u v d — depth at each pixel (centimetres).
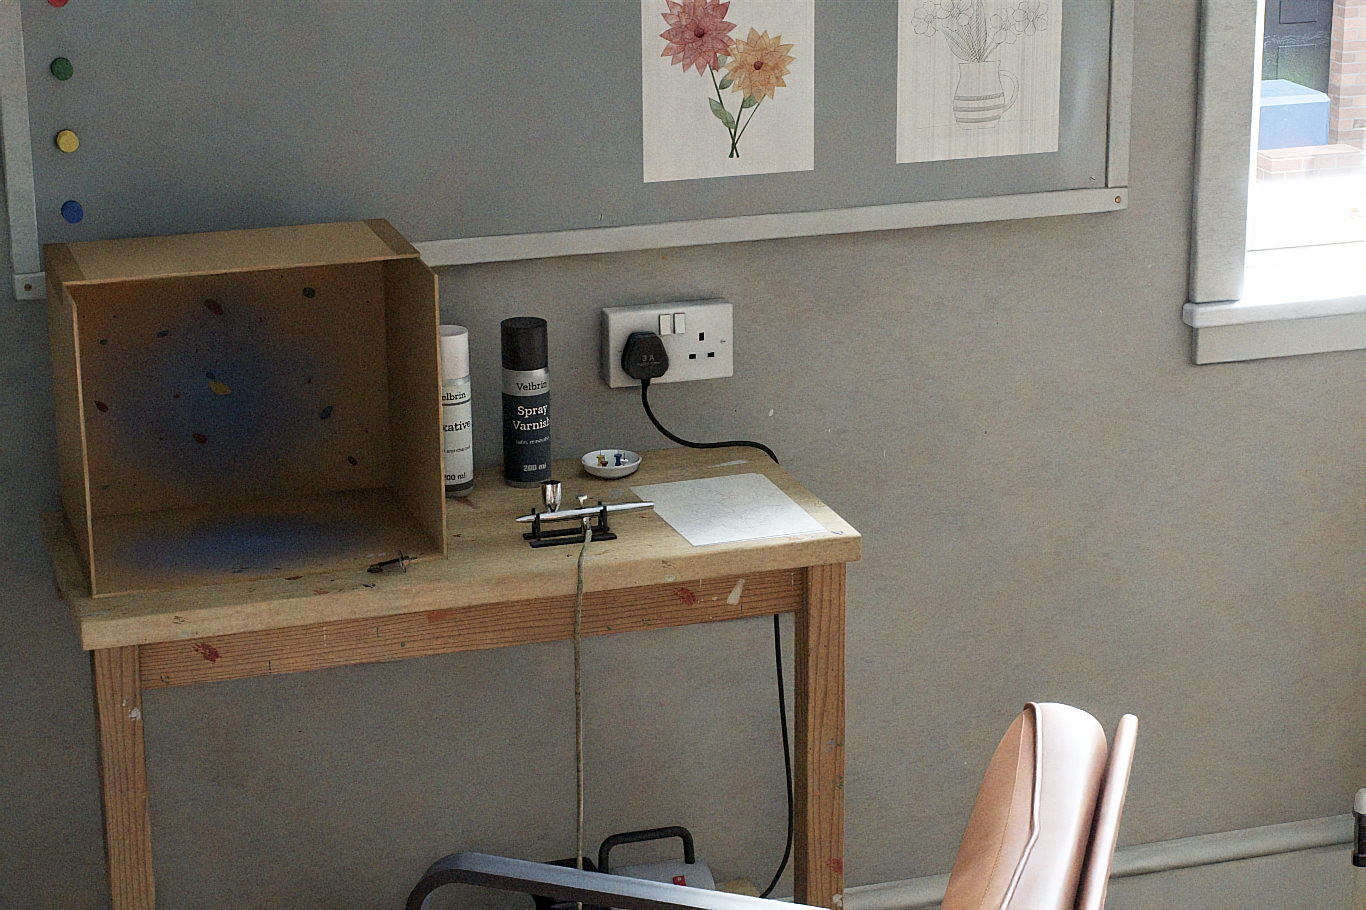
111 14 309.6
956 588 361.1
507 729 348.1
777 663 352.8
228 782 339.3
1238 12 348.6
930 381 352.2
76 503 303.7
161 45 312.0
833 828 324.8
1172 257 357.4
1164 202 355.0
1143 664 372.3
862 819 366.2
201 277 316.8
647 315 335.1
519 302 333.8
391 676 341.8
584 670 349.0
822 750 321.7
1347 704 383.4
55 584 325.0
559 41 325.0
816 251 343.0
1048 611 365.9
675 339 337.0
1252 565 373.1
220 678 300.2
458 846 350.4
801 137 336.7
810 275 343.6
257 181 319.2
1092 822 211.0
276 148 318.8
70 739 332.1
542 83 325.8
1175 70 350.5
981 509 359.1
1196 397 363.8
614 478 333.3
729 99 332.8
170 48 312.4
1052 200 347.9
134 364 317.2
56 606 327.3
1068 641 368.0
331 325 322.6
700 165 334.0
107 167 313.9
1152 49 348.8
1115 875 377.0
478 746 347.6
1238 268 358.3
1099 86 346.3
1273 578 374.6
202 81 314.4
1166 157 353.4
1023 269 351.8
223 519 319.6
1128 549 366.9
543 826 353.1
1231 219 356.1
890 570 357.7
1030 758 208.1
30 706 329.6
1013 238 350.2
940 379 352.5
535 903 355.7
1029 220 350.2
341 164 321.5
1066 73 344.6
